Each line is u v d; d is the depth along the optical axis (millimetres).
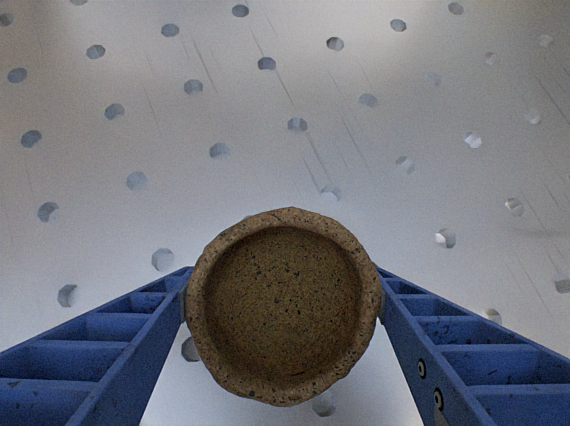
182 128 231
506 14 279
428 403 84
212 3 265
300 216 121
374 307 121
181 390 184
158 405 181
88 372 87
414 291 124
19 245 202
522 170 236
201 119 234
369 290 121
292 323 150
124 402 78
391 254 213
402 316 104
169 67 245
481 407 65
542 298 210
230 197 218
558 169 238
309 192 222
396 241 215
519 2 285
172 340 114
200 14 261
